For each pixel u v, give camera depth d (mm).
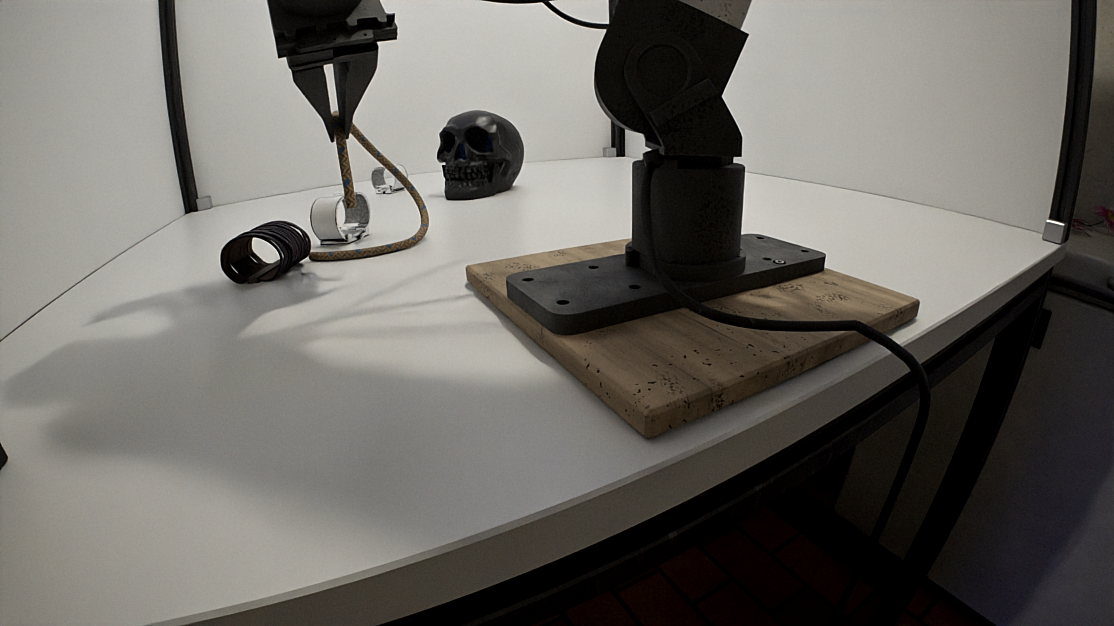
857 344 216
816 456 230
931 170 630
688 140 214
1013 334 529
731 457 170
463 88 1104
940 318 248
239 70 845
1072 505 603
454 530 126
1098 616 534
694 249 244
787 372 191
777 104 861
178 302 316
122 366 216
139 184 618
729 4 195
